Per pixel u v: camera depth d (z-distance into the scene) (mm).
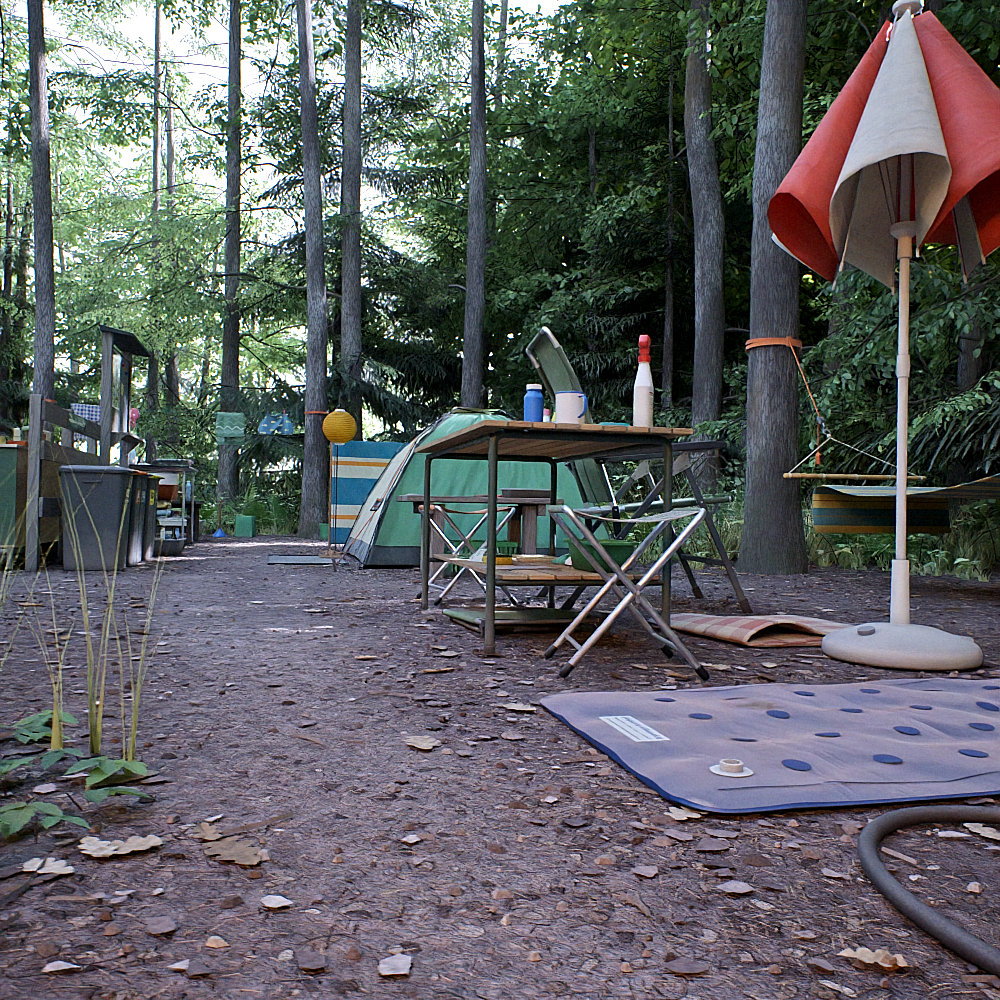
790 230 2563
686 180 12278
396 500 5366
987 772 1268
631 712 1624
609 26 16481
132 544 5370
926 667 2212
